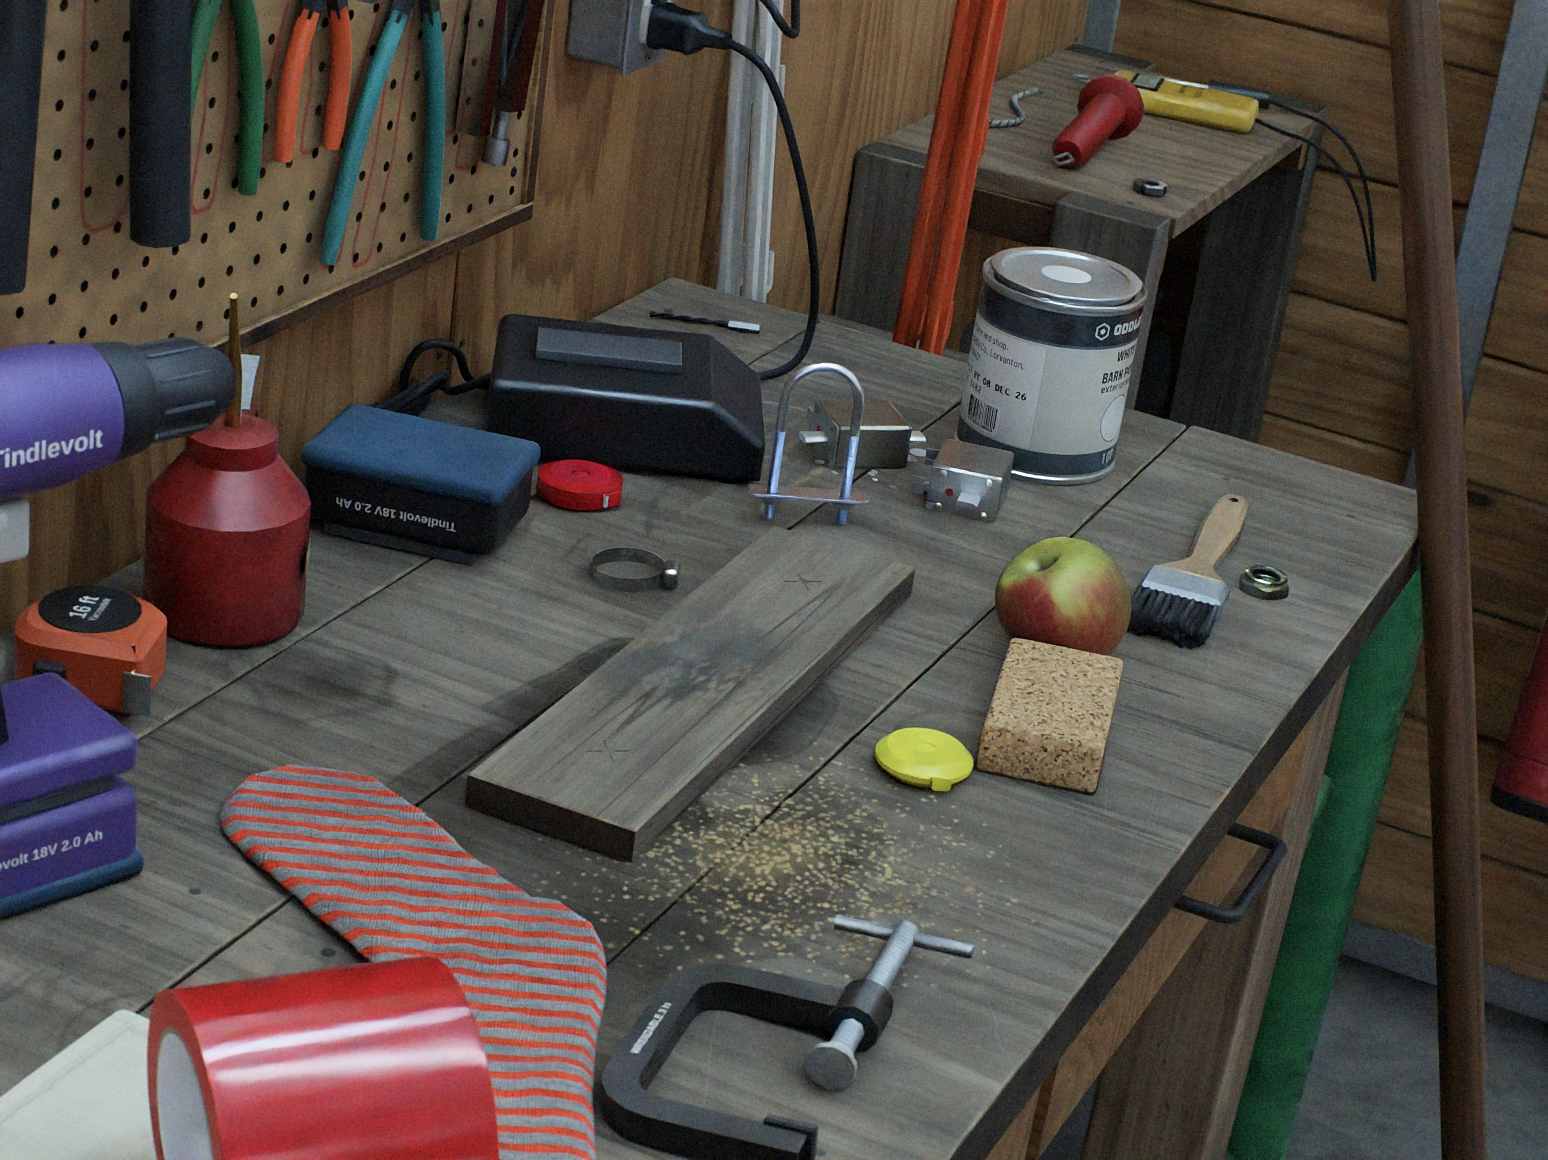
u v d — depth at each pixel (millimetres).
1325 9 2730
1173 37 2807
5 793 1180
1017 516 1754
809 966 1263
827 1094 1176
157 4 1327
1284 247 2749
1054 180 2357
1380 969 3033
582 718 1406
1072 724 1446
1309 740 1848
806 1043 1208
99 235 1402
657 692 1441
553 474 1682
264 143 1514
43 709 1230
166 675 1429
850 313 2422
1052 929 1318
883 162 2359
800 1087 1178
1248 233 2761
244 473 1438
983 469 1739
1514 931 2906
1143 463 1863
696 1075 1176
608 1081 1140
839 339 1998
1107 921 1330
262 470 1444
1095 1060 1516
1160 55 2819
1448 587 1798
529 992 1200
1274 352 2818
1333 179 2787
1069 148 2378
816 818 1384
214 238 1498
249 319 1554
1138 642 1612
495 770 1348
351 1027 989
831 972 1261
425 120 1663
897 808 1403
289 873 1259
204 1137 1041
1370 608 1715
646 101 1982
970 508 1723
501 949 1227
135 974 1186
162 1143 1035
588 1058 1165
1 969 1175
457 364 1847
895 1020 1232
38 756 1193
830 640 1521
